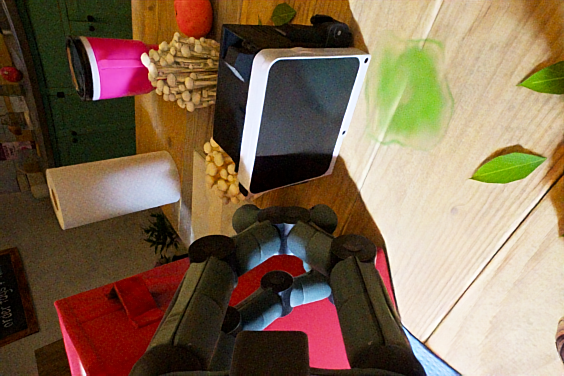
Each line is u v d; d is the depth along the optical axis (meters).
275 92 0.325
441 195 0.345
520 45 0.272
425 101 0.336
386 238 0.408
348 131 0.417
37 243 3.086
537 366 0.316
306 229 0.156
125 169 0.794
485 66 0.292
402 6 0.335
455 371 0.376
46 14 2.302
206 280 0.127
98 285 2.907
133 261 3.141
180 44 0.475
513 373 0.333
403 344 0.106
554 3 0.255
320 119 0.380
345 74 0.365
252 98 0.332
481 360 0.353
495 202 0.309
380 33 0.358
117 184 0.776
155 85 0.524
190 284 0.129
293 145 0.378
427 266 0.375
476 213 0.323
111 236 3.292
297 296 0.182
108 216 0.796
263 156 0.361
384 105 0.372
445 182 0.339
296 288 0.182
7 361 2.426
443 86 0.321
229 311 0.165
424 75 0.332
